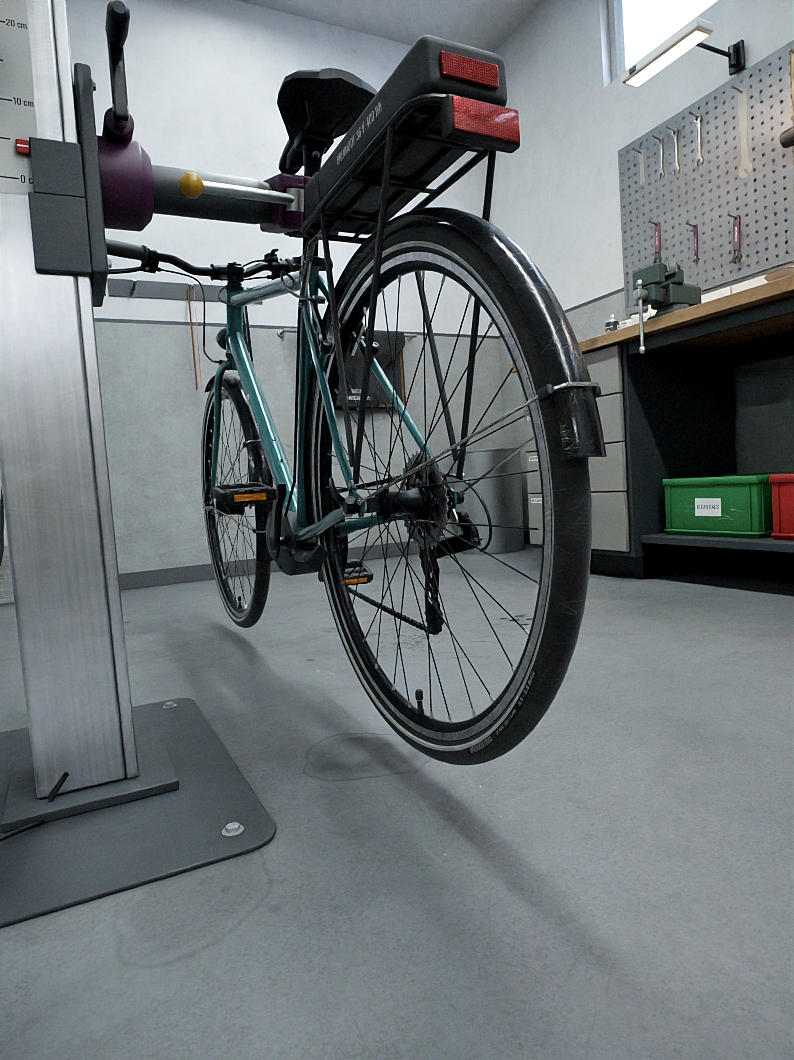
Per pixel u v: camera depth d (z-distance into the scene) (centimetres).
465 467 356.1
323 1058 48.1
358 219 95.1
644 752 96.4
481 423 395.4
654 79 281.8
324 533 117.0
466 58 67.6
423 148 77.2
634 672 134.3
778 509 199.7
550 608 61.9
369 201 90.7
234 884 70.6
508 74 367.0
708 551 258.8
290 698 132.7
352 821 82.4
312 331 105.1
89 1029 52.0
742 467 262.7
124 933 63.6
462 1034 49.4
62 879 72.4
